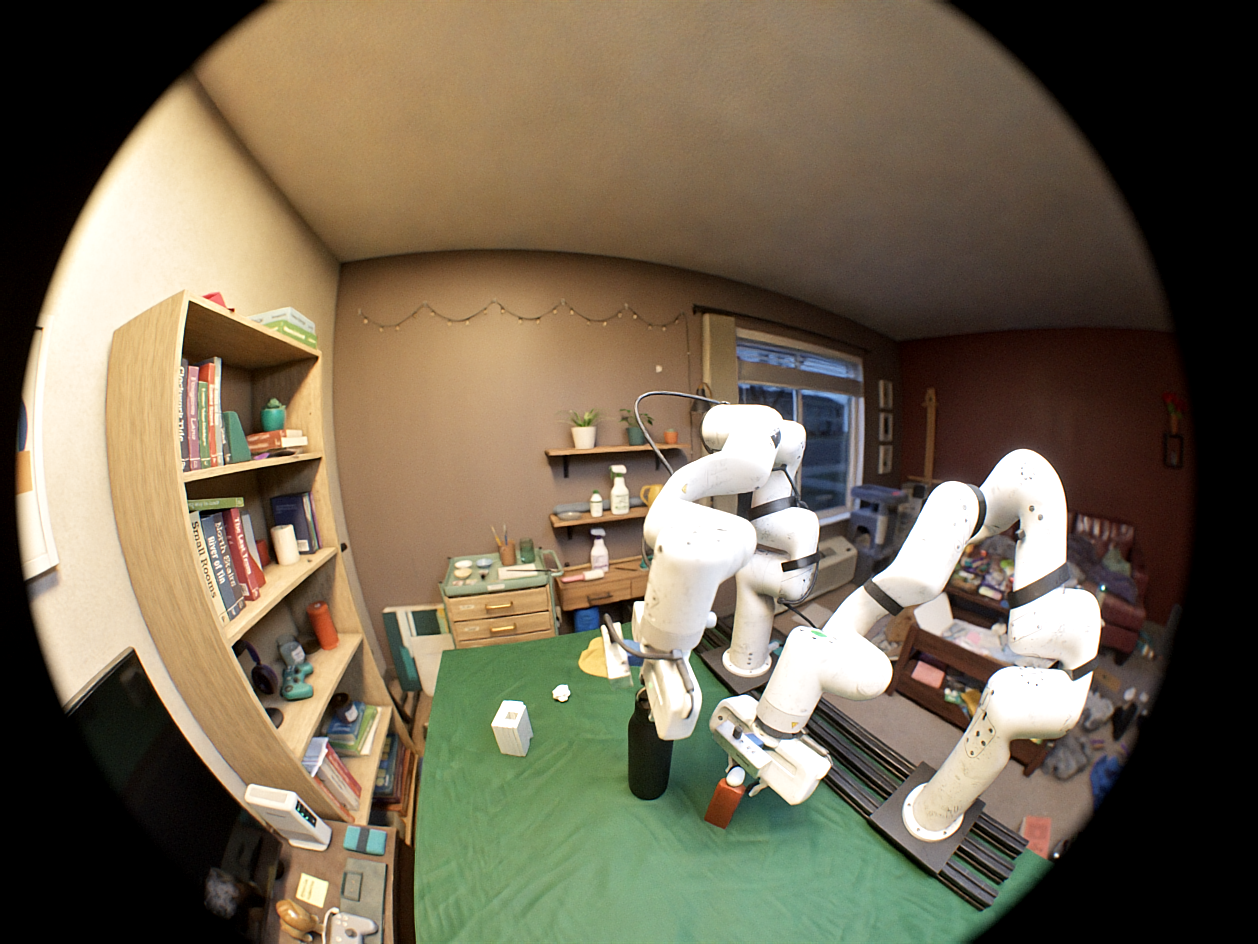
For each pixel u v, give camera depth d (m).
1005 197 0.372
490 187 0.965
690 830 0.344
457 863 0.261
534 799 0.416
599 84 0.514
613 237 1.463
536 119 0.641
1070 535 0.939
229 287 0.482
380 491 1.472
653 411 1.884
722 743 0.342
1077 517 0.891
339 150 0.514
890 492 2.333
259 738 0.314
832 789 0.349
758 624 0.670
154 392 0.204
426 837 0.296
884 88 0.281
